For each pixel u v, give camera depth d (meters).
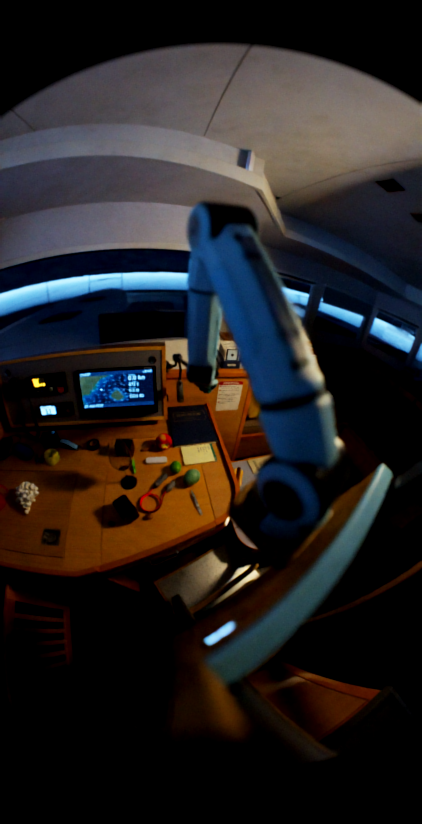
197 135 0.273
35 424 0.764
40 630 0.355
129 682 0.410
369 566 1.080
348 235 0.962
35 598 0.447
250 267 0.222
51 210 0.440
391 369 1.986
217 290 0.262
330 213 0.729
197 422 1.074
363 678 0.366
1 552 0.357
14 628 0.236
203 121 0.207
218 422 1.347
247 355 0.253
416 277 1.082
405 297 1.465
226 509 0.717
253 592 0.229
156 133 0.232
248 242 0.224
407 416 1.609
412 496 0.244
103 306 2.719
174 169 0.347
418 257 0.717
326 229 1.007
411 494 0.246
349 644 0.615
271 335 0.228
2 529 0.421
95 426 0.962
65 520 0.552
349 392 2.201
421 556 1.042
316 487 0.223
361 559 1.141
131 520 0.609
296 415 0.227
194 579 0.916
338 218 0.756
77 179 0.292
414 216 0.367
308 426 0.228
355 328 4.752
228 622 0.168
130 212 0.619
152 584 0.963
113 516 0.619
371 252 1.099
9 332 1.694
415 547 1.132
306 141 0.239
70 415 0.860
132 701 0.306
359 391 2.240
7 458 0.665
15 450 0.681
